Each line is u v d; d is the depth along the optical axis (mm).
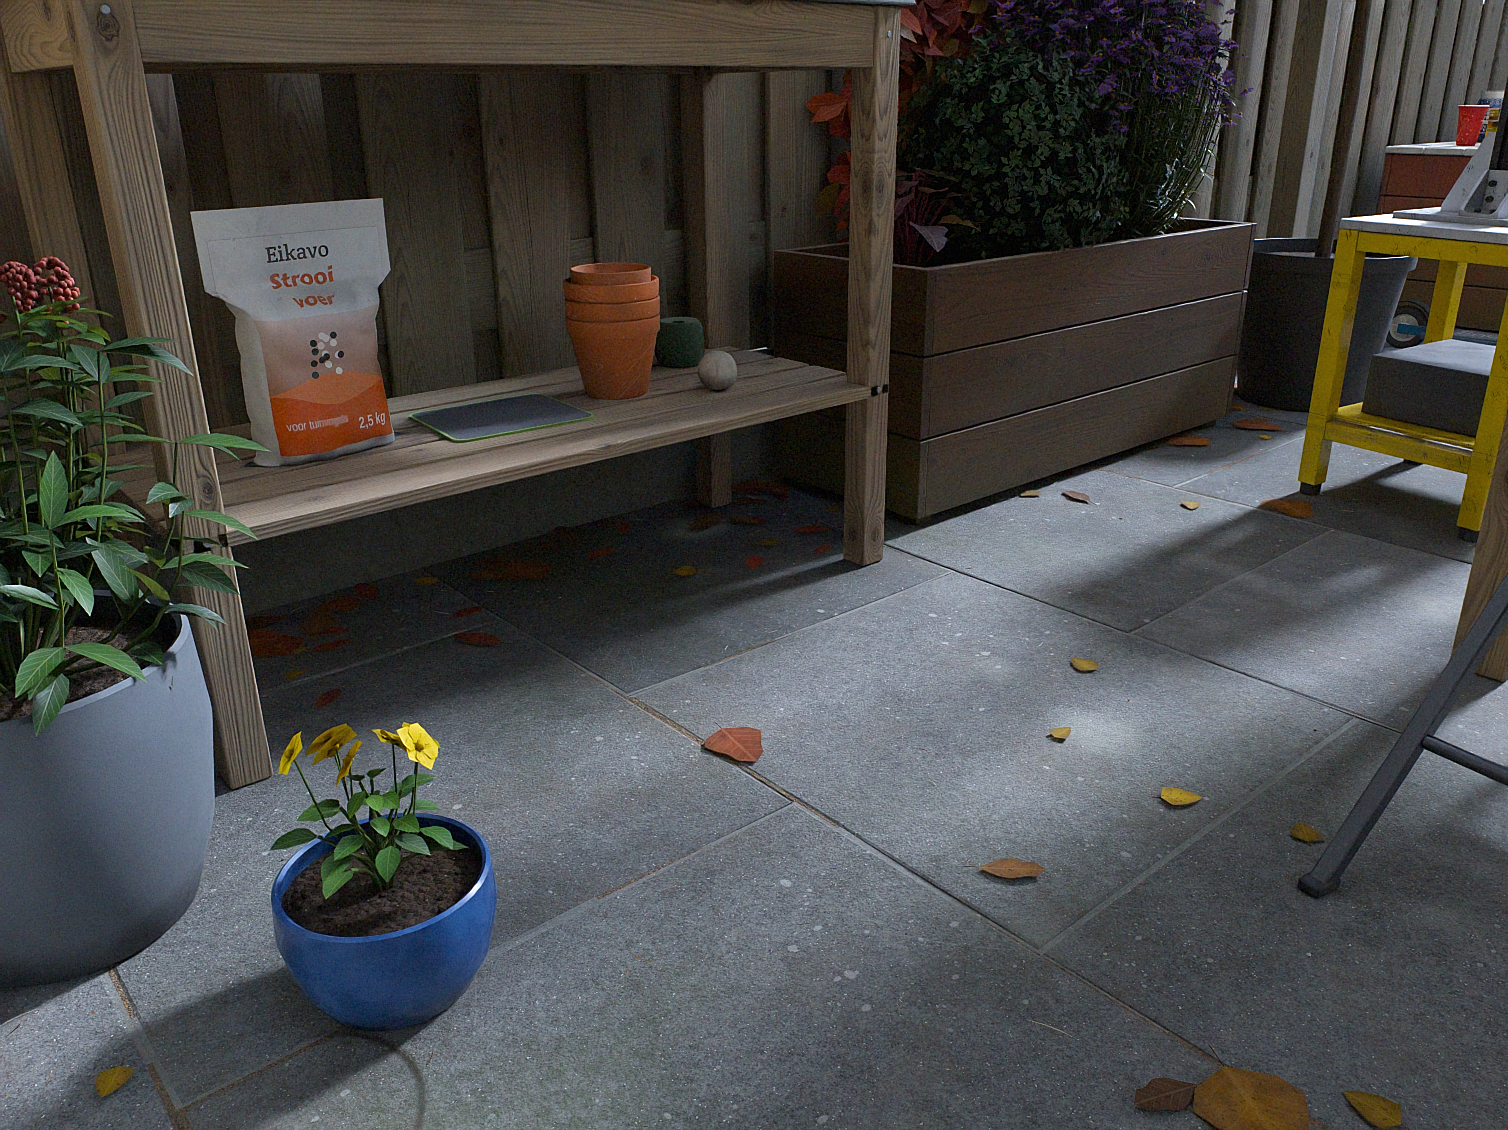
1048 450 2102
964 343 1866
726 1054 875
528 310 1798
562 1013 916
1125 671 1450
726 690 1416
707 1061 869
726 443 2015
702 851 1113
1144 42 1997
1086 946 982
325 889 832
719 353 1642
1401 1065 857
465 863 945
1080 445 2165
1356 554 1806
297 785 1227
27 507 1007
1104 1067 858
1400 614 1596
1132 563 1781
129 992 942
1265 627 1563
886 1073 856
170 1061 873
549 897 1051
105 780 886
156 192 1018
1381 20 3310
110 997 936
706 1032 896
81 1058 875
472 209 1728
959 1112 822
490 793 1209
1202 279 2285
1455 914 1014
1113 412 2207
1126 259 2097
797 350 2027
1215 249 2286
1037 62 1957
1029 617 1603
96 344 1344
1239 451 2332
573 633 1570
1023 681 1428
